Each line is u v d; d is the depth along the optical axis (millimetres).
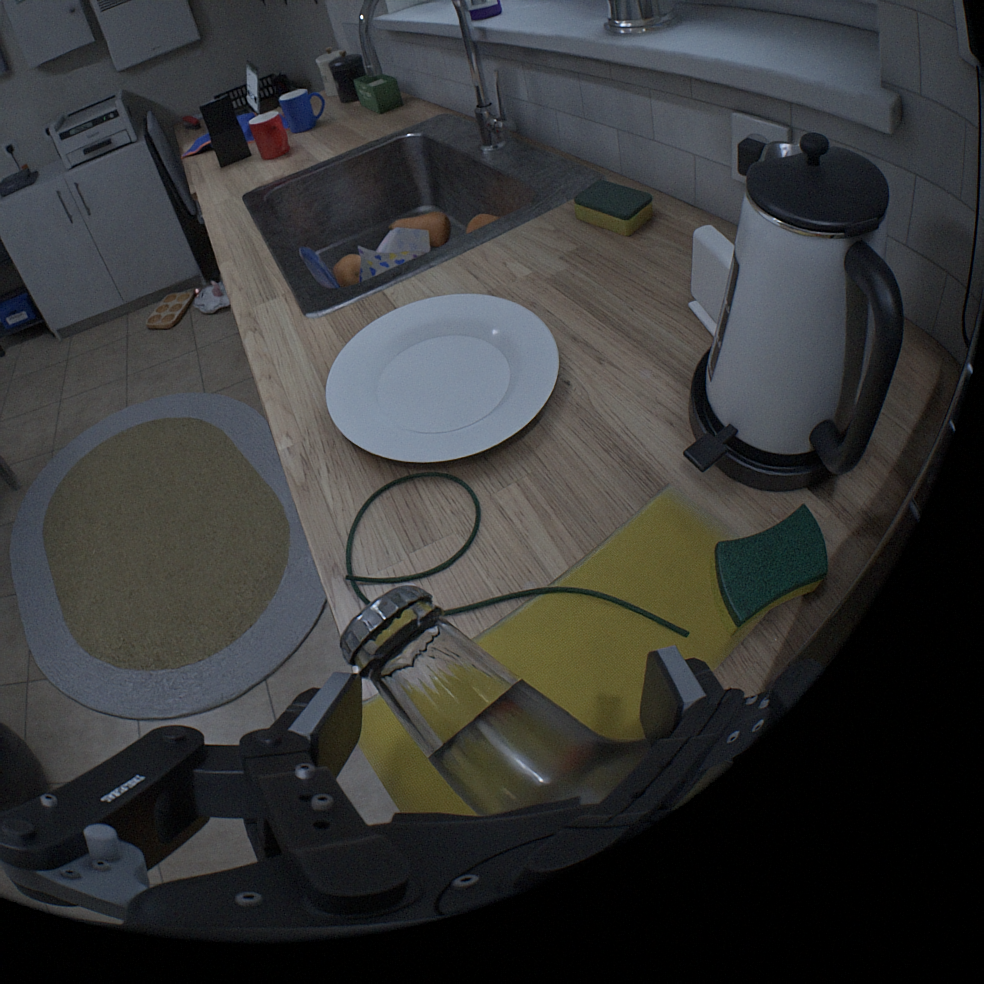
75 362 2639
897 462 207
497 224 785
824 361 251
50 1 2621
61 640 1255
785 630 183
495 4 989
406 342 622
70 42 2701
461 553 378
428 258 773
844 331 239
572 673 256
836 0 432
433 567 379
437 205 1247
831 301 241
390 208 1270
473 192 1055
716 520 298
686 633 234
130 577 1417
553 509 382
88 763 899
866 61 349
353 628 121
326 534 443
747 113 499
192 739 84
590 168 827
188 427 1960
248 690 1033
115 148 2665
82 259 2738
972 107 161
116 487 1778
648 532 322
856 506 217
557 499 388
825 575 193
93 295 2805
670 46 566
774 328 281
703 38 553
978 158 149
